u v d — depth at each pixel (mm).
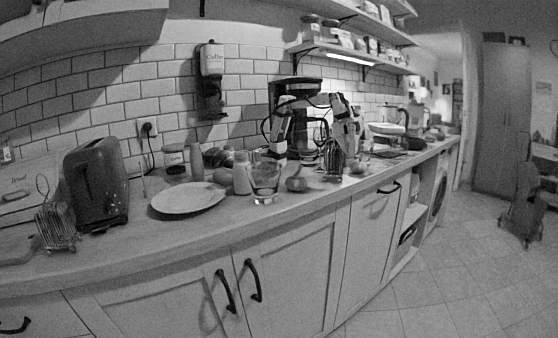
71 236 305
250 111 1062
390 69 1557
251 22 948
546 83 1384
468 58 2227
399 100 1891
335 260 706
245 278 497
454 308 907
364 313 1054
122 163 560
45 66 457
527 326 508
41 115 496
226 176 630
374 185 744
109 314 309
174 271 387
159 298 380
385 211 865
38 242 275
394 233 974
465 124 2258
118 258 304
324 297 749
